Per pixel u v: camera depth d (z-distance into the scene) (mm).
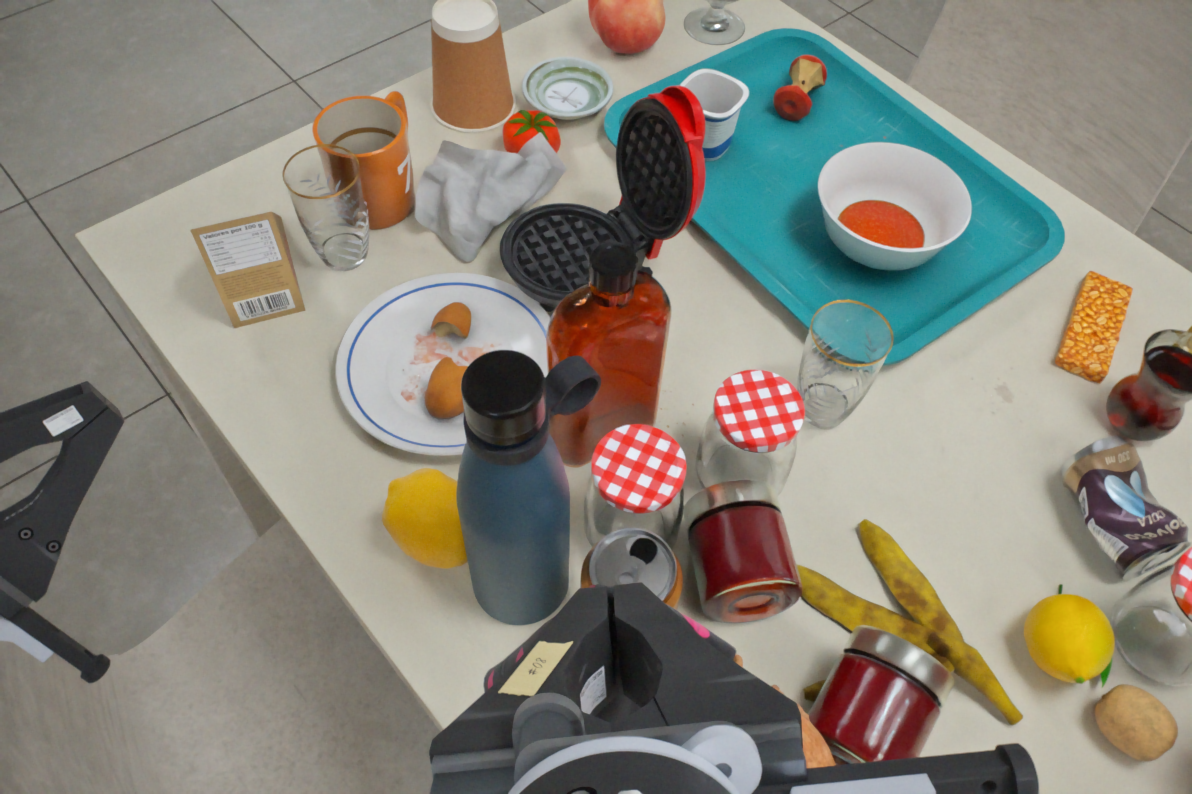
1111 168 1294
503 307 862
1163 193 2086
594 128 1018
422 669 688
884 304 894
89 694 921
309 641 1020
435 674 687
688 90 788
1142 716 646
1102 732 671
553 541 617
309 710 988
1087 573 753
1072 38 1256
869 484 790
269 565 1051
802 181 981
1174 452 821
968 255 933
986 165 980
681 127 782
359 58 2223
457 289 868
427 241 918
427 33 2285
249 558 1052
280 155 975
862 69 1058
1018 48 1313
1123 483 754
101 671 439
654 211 858
